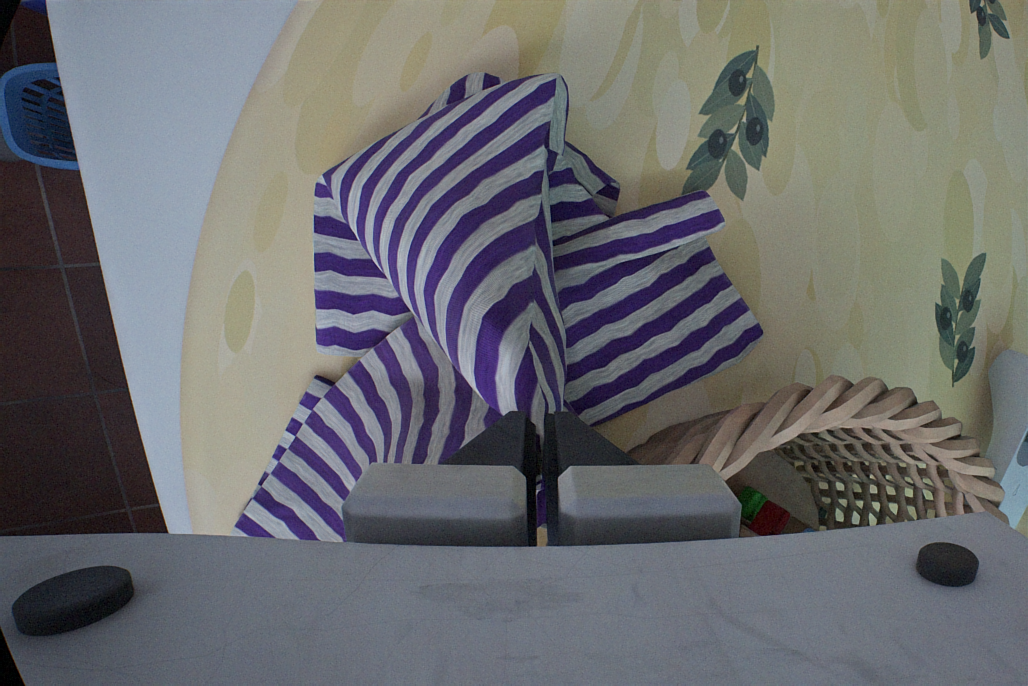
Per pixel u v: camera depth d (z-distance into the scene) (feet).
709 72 0.795
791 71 0.851
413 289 0.463
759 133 0.841
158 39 0.495
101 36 0.473
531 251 0.481
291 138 0.573
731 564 0.178
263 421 0.595
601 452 0.307
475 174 0.503
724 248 0.840
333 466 0.626
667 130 0.781
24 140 1.923
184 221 0.530
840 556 0.188
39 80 2.104
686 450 0.525
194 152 0.526
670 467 0.241
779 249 0.878
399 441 0.560
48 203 2.171
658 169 0.783
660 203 0.740
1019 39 1.065
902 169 0.963
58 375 2.258
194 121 0.521
